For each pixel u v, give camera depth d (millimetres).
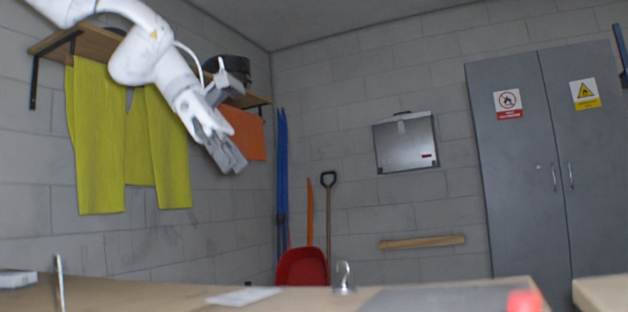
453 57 2610
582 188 1835
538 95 1972
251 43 2946
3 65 1170
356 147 2833
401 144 2429
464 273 2440
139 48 620
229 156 660
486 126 2075
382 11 2657
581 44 1892
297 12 2570
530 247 1915
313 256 2703
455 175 2533
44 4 541
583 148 1851
